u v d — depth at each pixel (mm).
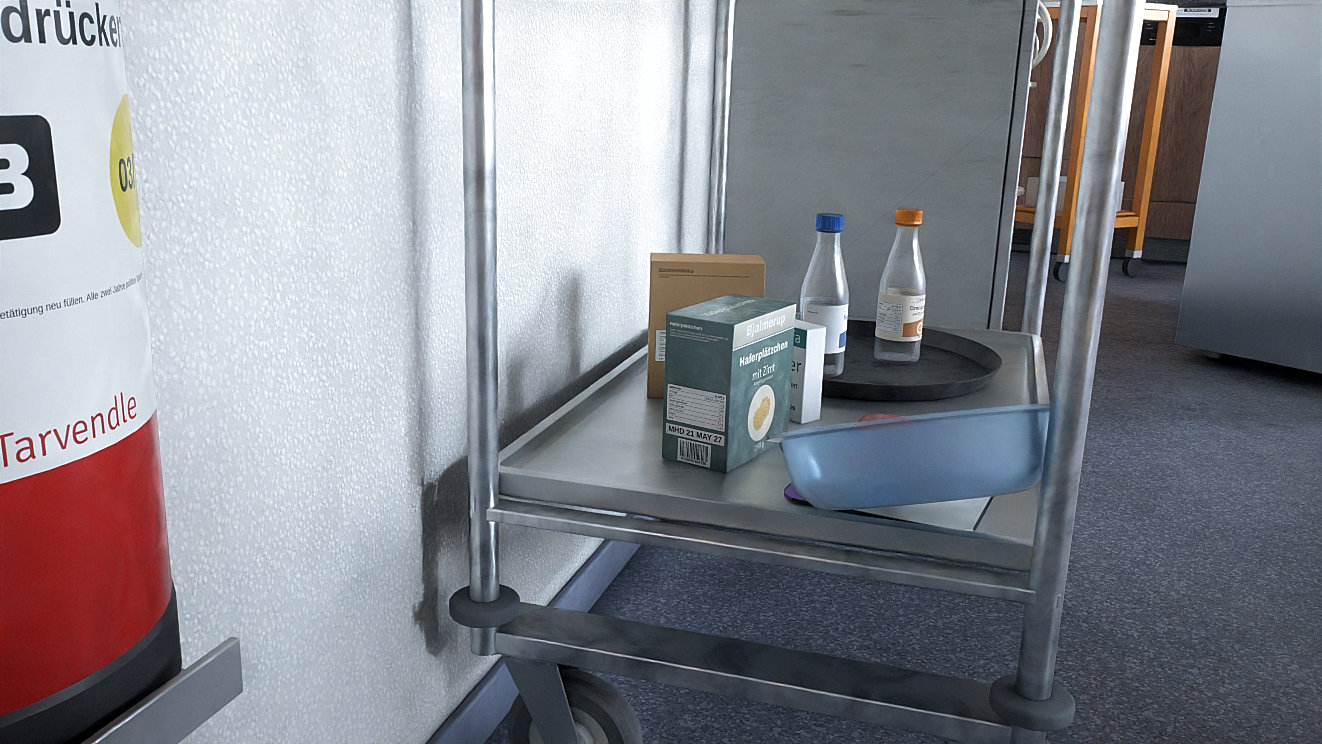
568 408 1103
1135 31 692
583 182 1225
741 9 1677
